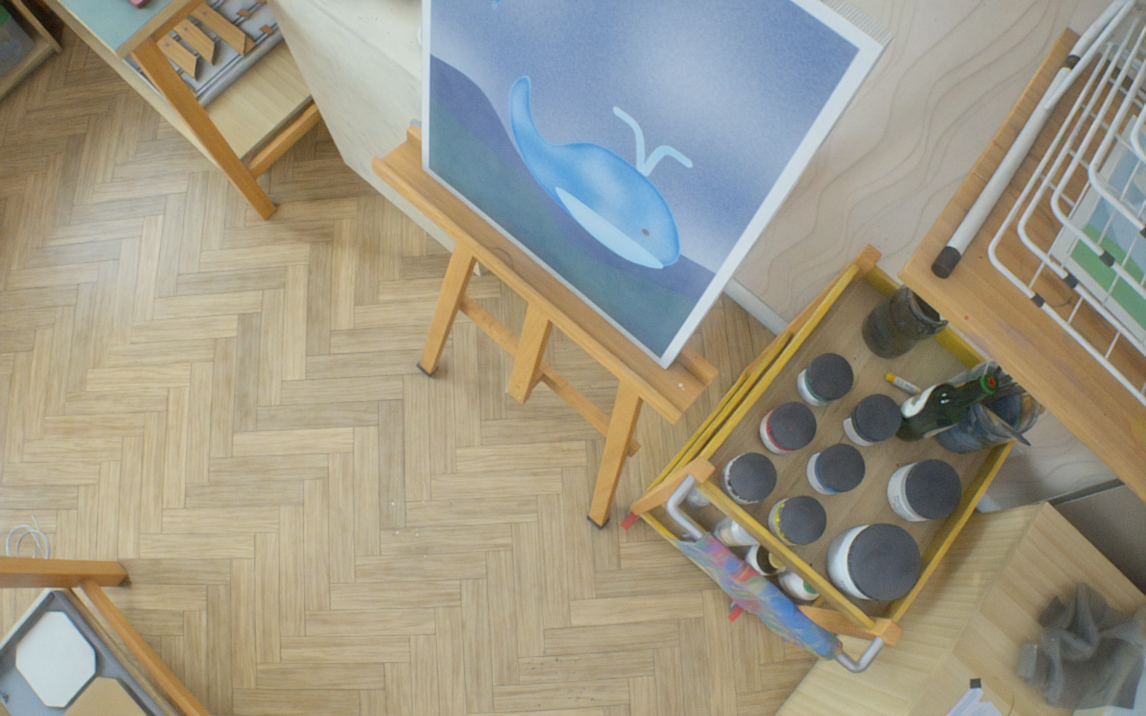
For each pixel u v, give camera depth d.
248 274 1.820
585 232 0.786
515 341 1.346
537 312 1.074
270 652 1.581
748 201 0.591
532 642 1.591
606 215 0.740
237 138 1.699
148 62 1.222
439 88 0.783
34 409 1.727
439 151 0.878
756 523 0.923
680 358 0.865
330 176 1.891
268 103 1.724
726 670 1.572
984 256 0.604
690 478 0.923
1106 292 0.542
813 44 0.450
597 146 0.675
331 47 1.208
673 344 0.818
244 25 1.787
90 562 1.509
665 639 1.592
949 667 1.093
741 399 1.326
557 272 0.885
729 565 0.892
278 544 1.646
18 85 1.995
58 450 1.699
